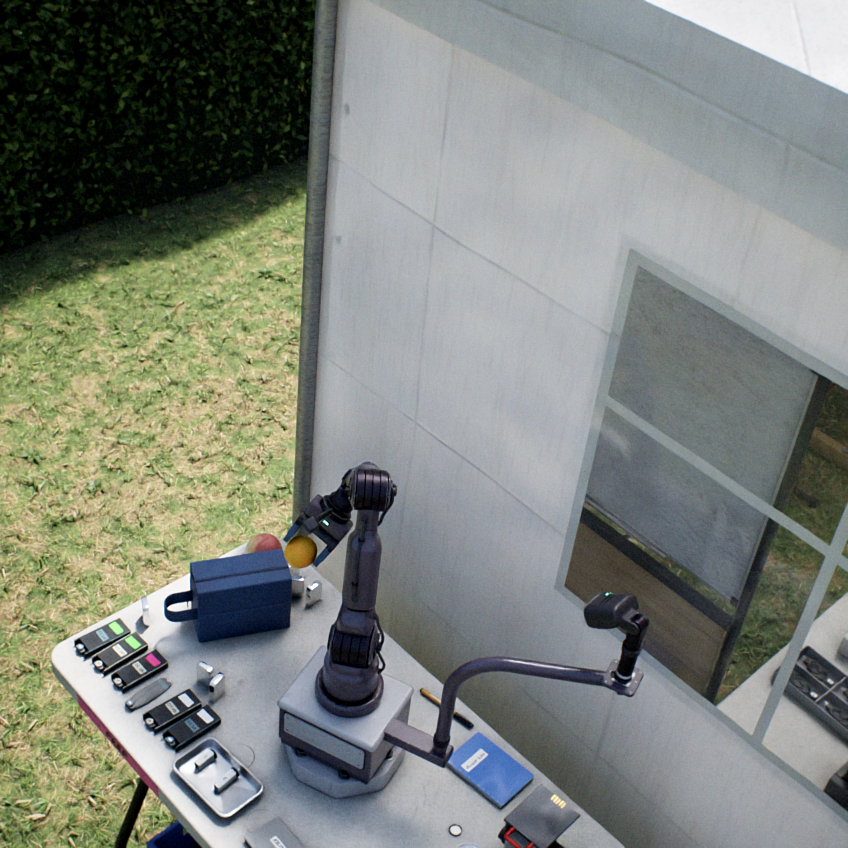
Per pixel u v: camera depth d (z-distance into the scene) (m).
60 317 4.832
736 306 1.967
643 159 1.993
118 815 3.230
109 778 3.297
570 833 2.462
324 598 2.871
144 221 5.382
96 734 3.414
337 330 2.790
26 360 4.613
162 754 2.509
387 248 2.545
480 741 2.598
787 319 1.903
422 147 2.366
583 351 2.250
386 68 2.348
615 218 2.079
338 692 2.385
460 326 2.477
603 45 1.913
